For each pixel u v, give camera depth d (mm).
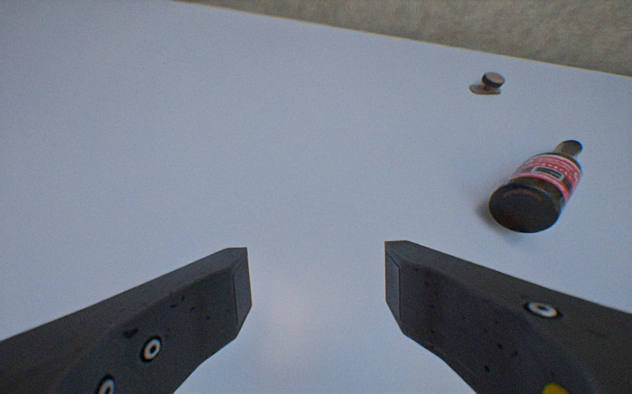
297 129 367
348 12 601
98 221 264
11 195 271
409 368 218
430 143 377
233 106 381
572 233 311
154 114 357
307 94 414
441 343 67
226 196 295
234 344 216
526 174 272
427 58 515
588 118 451
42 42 425
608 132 433
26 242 246
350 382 209
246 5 625
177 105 371
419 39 623
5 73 375
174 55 440
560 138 412
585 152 398
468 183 340
